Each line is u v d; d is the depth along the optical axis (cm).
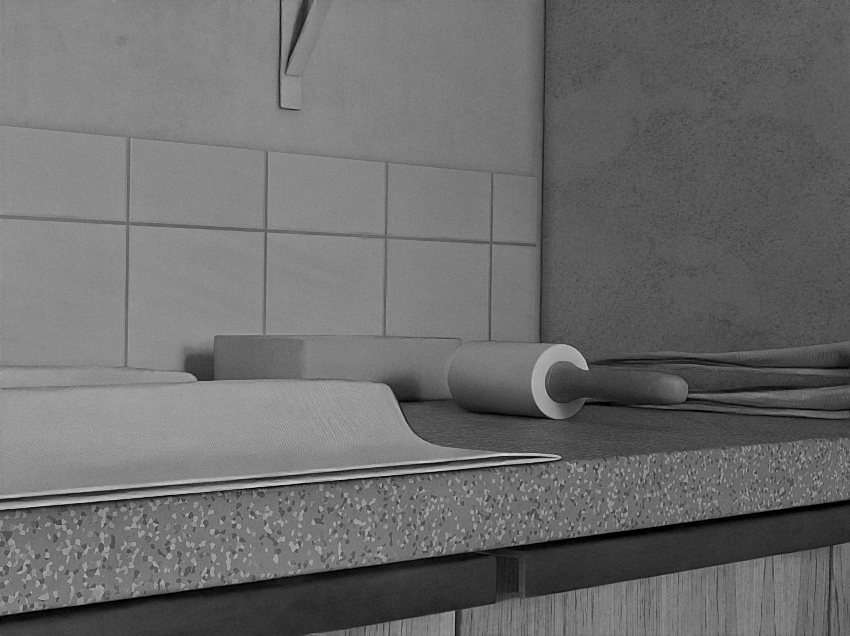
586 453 93.4
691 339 170.7
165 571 70.4
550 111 182.9
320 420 89.9
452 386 127.6
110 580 68.4
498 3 178.3
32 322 137.9
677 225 171.9
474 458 82.8
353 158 163.9
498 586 91.2
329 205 160.9
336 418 90.8
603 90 178.1
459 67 174.2
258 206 154.7
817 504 110.4
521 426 113.5
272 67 156.4
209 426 84.5
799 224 162.5
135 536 69.3
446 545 82.4
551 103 182.8
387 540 79.5
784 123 163.6
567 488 88.9
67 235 140.1
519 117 181.0
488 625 90.7
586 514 90.0
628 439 103.7
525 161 181.8
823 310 160.7
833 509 109.0
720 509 98.8
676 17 172.0
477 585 84.9
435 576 82.8
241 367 139.0
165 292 147.4
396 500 79.9
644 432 109.7
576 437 104.7
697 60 170.3
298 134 158.9
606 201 177.9
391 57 167.3
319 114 160.7
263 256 155.2
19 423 76.9
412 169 168.7
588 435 106.5
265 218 155.3
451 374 127.5
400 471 79.4
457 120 174.2
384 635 85.2
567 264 181.3
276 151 157.0
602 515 91.0
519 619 92.5
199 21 150.3
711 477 98.1
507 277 179.0
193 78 150.0
